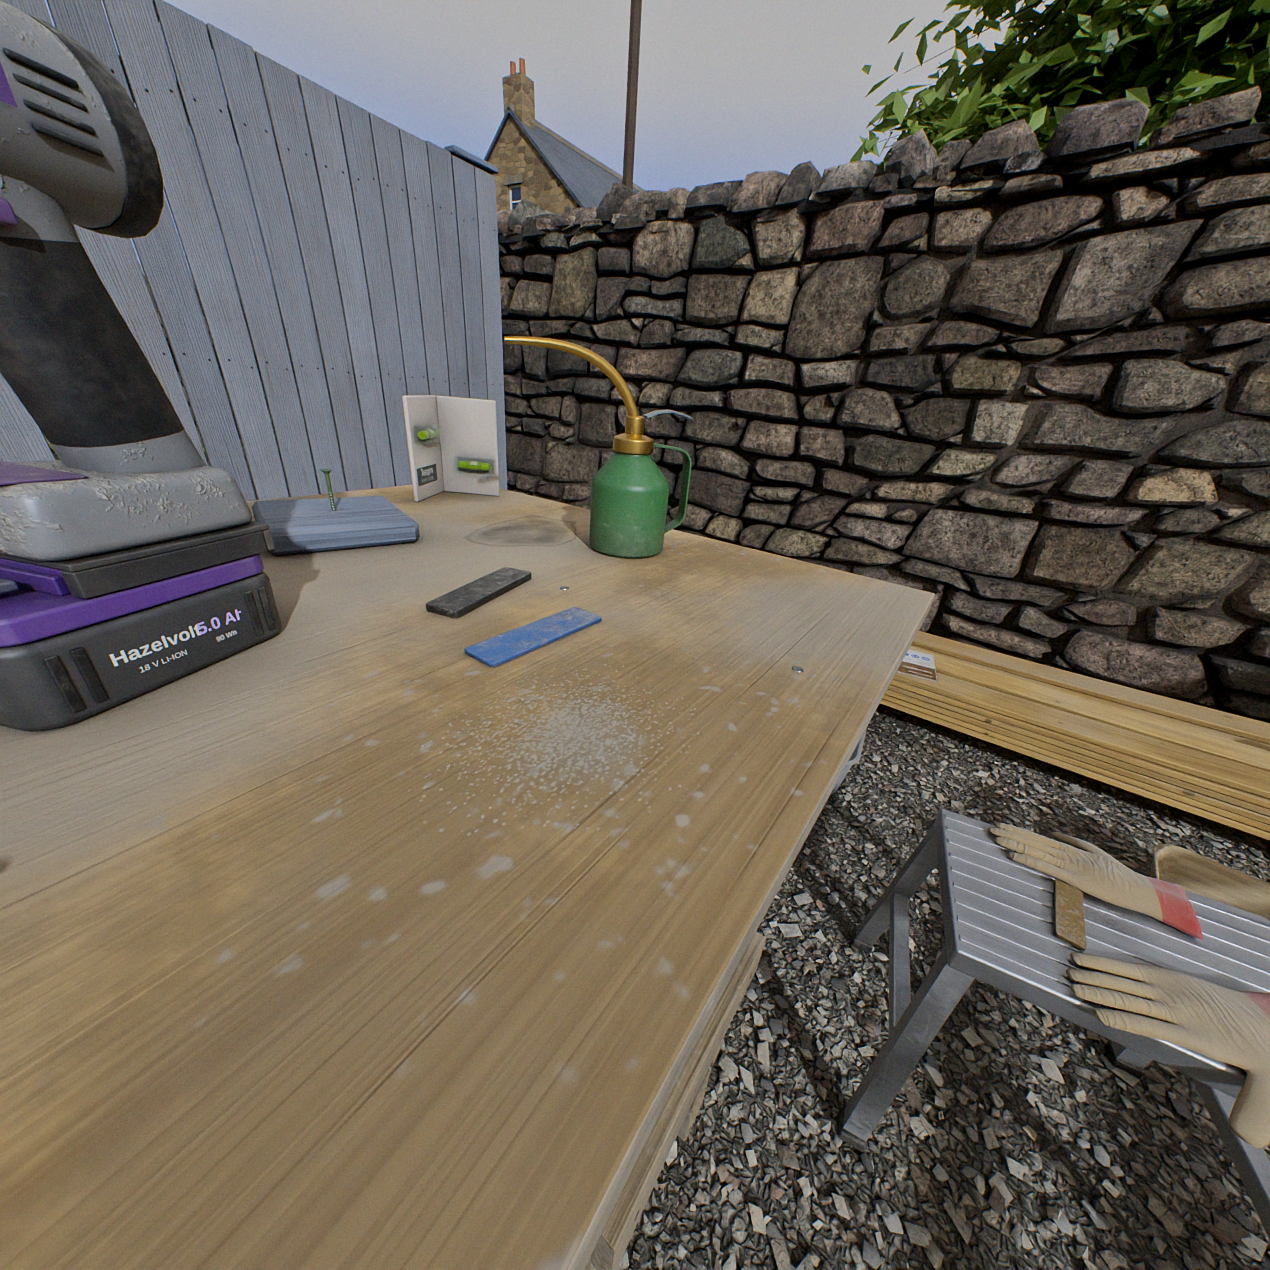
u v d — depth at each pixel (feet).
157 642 0.824
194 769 0.693
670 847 0.637
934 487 6.625
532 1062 0.427
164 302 5.985
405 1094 0.404
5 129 0.631
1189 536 5.574
